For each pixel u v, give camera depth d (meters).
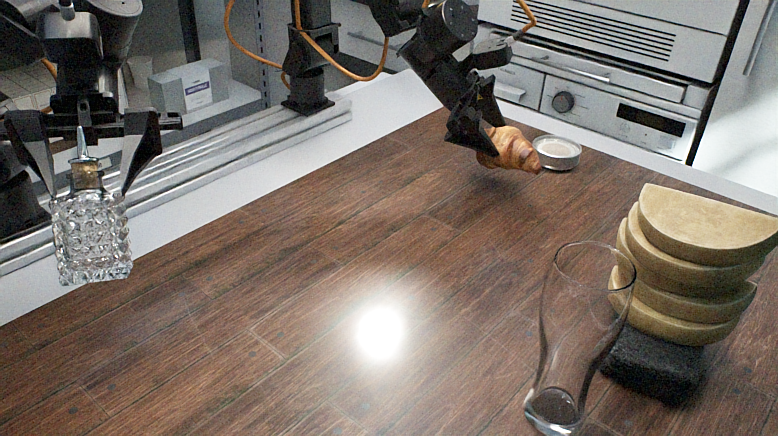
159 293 0.764
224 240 0.856
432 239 0.874
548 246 0.870
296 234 0.873
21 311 0.734
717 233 0.604
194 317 0.732
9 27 0.610
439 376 0.671
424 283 0.796
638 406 0.646
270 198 0.946
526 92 1.618
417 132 1.144
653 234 0.634
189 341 0.700
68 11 0.532
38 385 0.642
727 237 0.598
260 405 0.632
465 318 0.746
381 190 0.976
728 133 1.331
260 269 0.808
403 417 0.626
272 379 0.660
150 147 0.622
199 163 0.951
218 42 2.367
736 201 0.984
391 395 0.648
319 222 0.899
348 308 0.753
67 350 0.683
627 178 1.032
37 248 0.806
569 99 1.526
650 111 1.424
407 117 1.200
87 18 0.544
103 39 0.607
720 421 0.634
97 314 0.730
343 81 2.269
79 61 0.576
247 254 0.833
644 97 1.422
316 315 0.742
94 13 0.587
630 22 1.377
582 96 1.519
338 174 1.011
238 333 0.713
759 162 1.314
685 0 1.284
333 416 0.624
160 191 0.924
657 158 1.098
